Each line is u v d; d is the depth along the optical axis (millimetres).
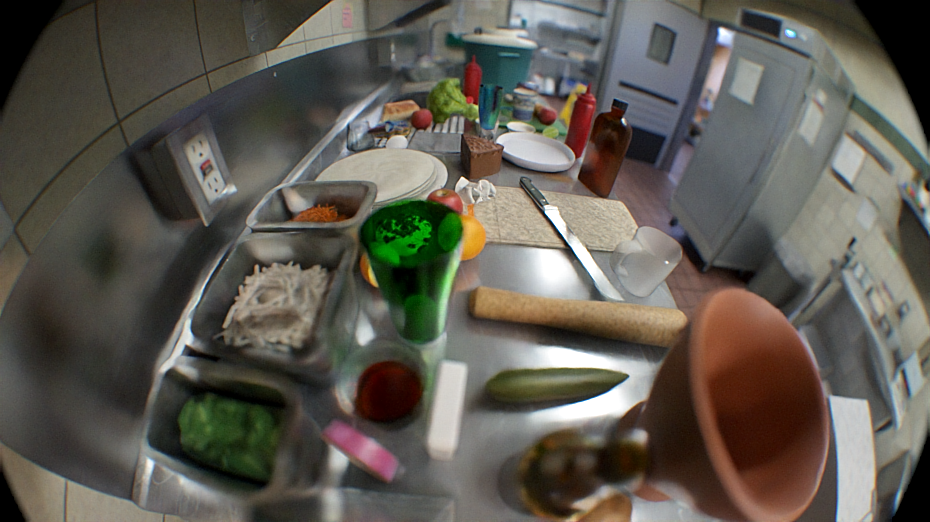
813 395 112
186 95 194
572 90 4468
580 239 465
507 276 408
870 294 453
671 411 145
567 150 671
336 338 275
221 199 262
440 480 239
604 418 280
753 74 802
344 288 260
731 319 187
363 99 802
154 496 136
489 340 342
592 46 4106
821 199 871
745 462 151
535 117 874
